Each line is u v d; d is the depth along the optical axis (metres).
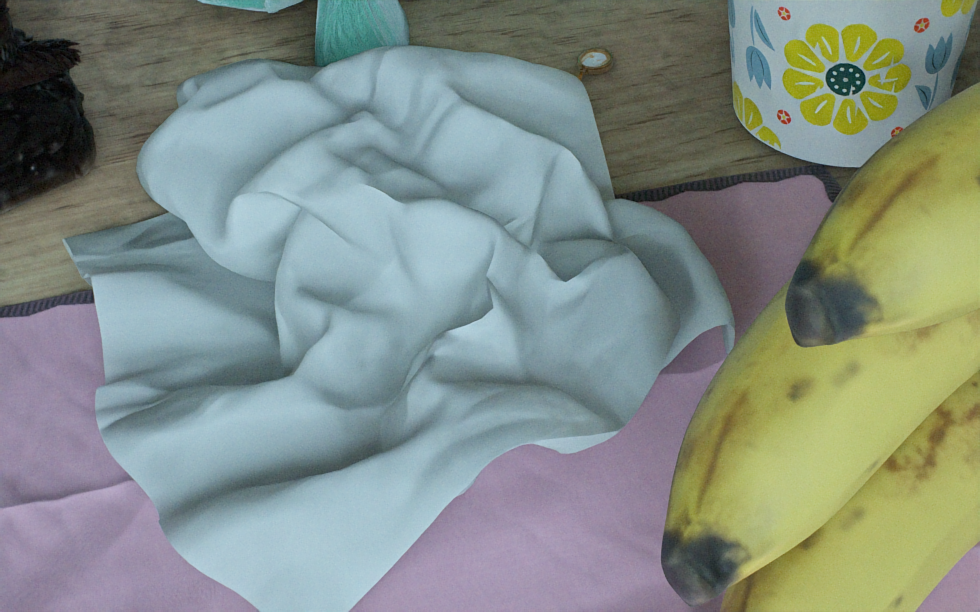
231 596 0.354
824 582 0.314
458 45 0.517
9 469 0.382
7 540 0.365
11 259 0.441
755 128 0.476
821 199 0.456
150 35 0.524
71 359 0.410
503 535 0.367
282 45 0.519
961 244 0.279
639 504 0.374
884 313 0.279
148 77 0.506
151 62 0.512
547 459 0.384
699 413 0.311
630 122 0.486
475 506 0.374
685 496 0.302
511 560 0.362
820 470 0.298
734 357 0.314
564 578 0.358
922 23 0.436
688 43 0.518
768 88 0.462
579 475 0.381
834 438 0.299
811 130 0.461
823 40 0.441
